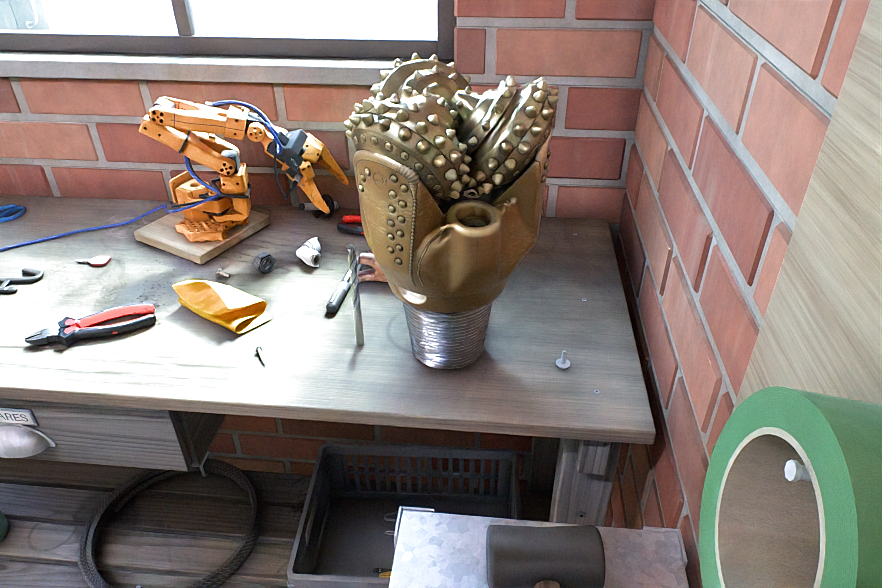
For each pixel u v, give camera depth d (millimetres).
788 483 296
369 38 1062
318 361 829
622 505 991
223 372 813
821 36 429
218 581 1250
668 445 753
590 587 567
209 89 1092
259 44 1082
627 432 729
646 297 902
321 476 1324
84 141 1171
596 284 968
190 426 867
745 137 558
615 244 1179
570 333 872
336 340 864
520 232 702
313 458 1588
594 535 576
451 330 761
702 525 312
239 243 1076
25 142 1185
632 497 924
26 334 880
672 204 782
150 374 811
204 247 1031
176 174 1188
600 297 940
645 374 894
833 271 341
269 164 1158
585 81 1024
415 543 635
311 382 797
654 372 845
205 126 954
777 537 296
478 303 727
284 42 1076
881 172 302
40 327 893
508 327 884
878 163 305
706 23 689
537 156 641
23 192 1244
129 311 904
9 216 1147
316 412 763
